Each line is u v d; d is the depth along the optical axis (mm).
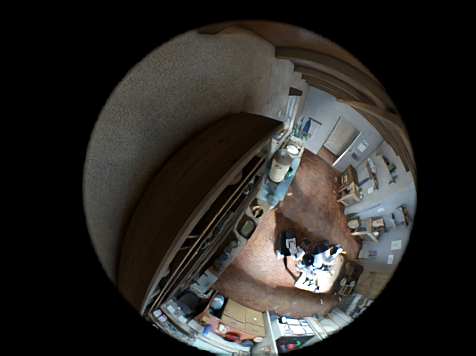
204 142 270
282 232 1769
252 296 1142
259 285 1309
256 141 258
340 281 556
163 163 248
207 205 191
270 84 419
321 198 2252
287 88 621
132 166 127
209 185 192
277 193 1429
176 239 137
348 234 1588
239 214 907
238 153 234
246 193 710
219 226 580
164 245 123
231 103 351
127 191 127
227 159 225
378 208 696
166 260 111
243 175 538
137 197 177
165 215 157
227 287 1269
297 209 2150
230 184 497
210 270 776
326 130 2042
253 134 277
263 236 1897
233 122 332
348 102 420
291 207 2183
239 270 1518
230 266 1561
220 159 226
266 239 1862
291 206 2195
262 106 575
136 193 169
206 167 216
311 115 2013
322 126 2044
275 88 483
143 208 160
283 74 385
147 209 160
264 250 1746
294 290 1127
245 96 380
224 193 489
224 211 444
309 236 1802
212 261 949
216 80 191
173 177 207
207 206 192
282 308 841
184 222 153
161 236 132
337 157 3164
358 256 1048
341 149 2852
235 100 352
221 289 1224
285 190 1449
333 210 2040
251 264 1596
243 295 1159
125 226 115
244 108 456
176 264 287
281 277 1379
